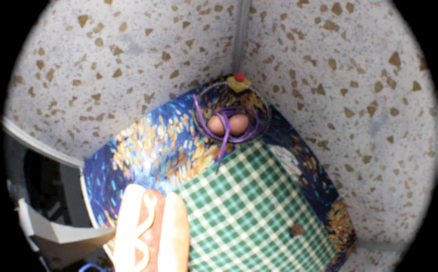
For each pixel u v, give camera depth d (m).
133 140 0.394
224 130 0.355
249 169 0.366
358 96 0.160
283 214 0.308
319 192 0.330
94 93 0.223
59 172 5.611
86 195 0.287
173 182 0.345
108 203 0.292
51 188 3.505
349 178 0.260
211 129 0.346
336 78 0.194
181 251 0.065
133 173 0.347
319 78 0.239
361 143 0.193
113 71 0.225
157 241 0.062
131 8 0.122
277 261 0.238
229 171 0.363
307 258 0.226
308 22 0.159
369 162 0.176
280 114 0.451
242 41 0.374
